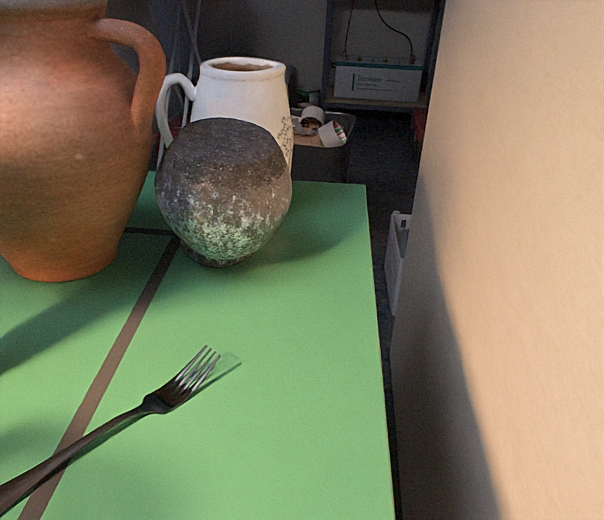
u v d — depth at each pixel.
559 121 0.493
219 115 0.633
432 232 1.074
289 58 3.674
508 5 0.683
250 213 0.525
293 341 0.510
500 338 0.608
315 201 0.777
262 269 0.616
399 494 1.207
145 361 0.479
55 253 0.538
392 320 1.752
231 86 0.622
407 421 1.186
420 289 1.159
